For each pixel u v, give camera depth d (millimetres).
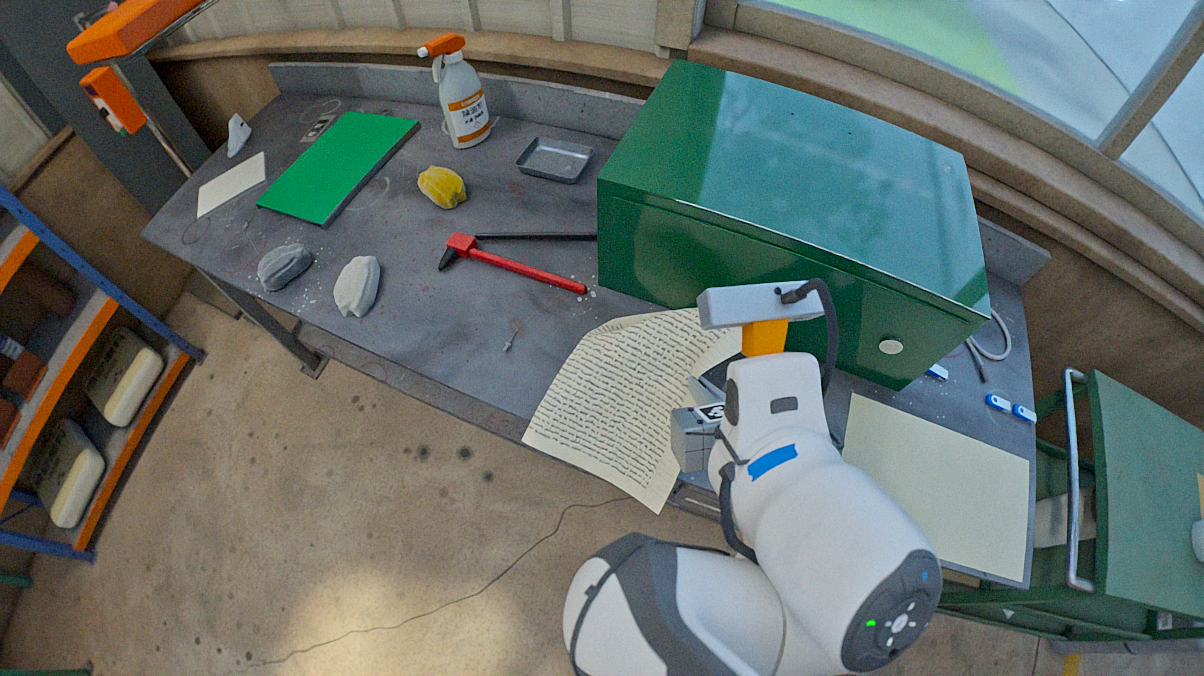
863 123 581
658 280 630
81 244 1230
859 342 555
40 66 629
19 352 980
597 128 872
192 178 928
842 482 224
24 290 925
